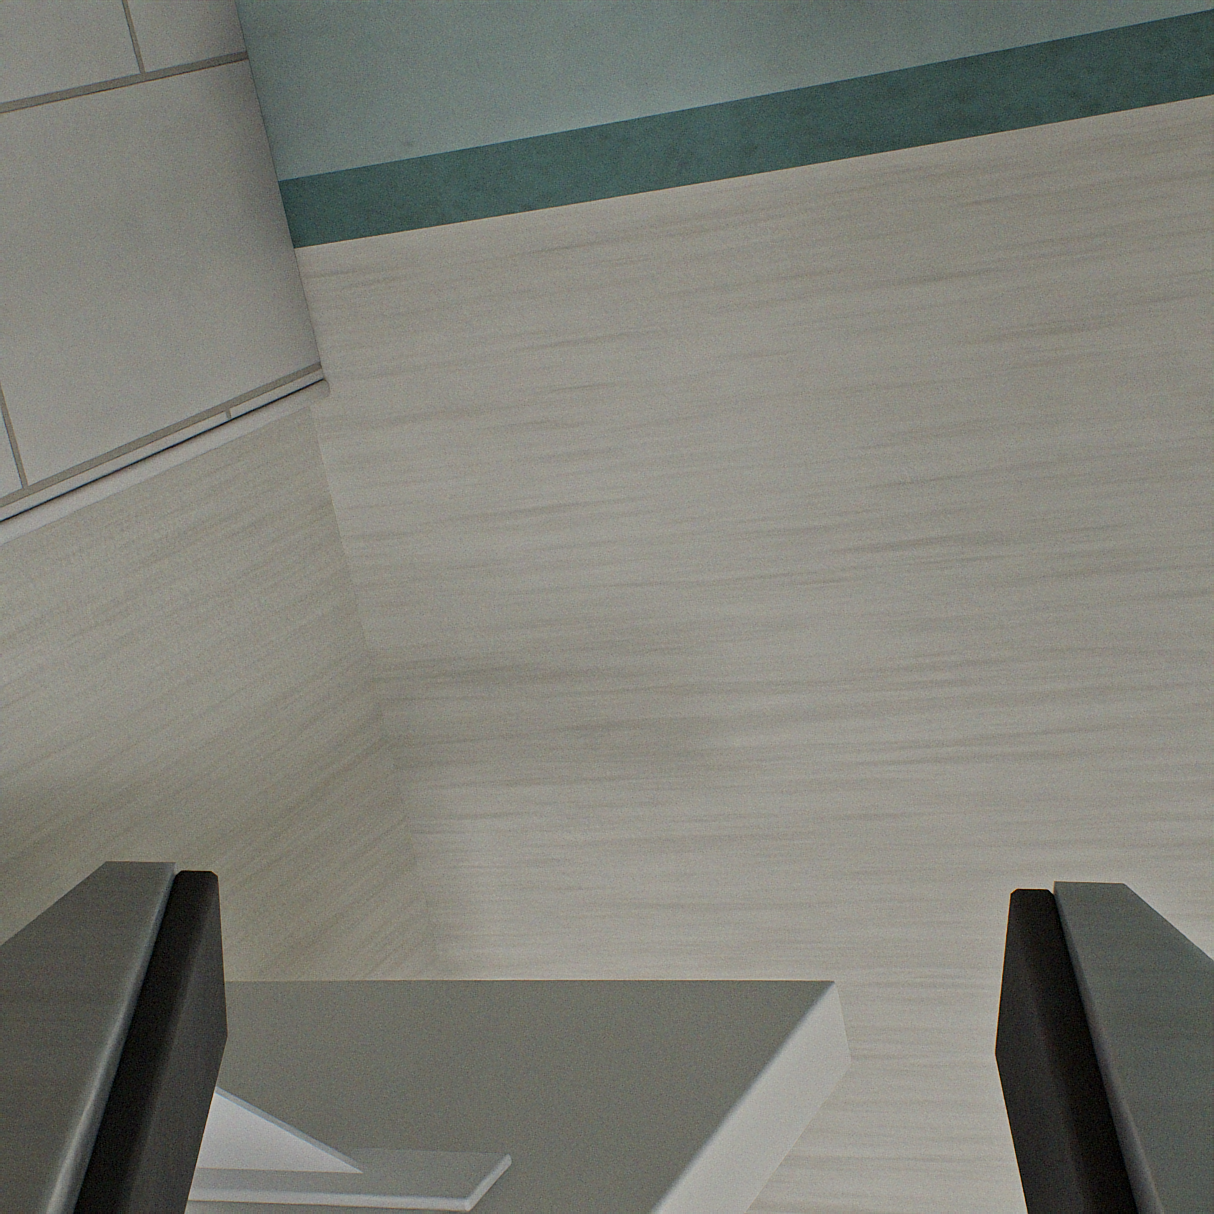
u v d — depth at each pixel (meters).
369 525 0.850
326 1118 0.575
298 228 0.826
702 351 0.778
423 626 0.854
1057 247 0.721
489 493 0.826
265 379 0.806
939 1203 0.837
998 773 0.780
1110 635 0.750
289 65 0.809
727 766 0.820
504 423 0.816
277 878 0.811
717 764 0.821
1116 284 0.717
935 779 0.789
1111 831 0.770
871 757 0.796
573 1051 0.582
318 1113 0.578
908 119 0.728
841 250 0.749
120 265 0.745
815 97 0.738
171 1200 0.109
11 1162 0.097
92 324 0.732
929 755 0.788
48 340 0.714
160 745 0.762
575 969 0.871
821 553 0.782
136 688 0.754
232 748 0.794
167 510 0.773
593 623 0.825
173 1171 0.110
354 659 0.859
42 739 0.715
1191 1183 0.097
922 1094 0.827
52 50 0.726
